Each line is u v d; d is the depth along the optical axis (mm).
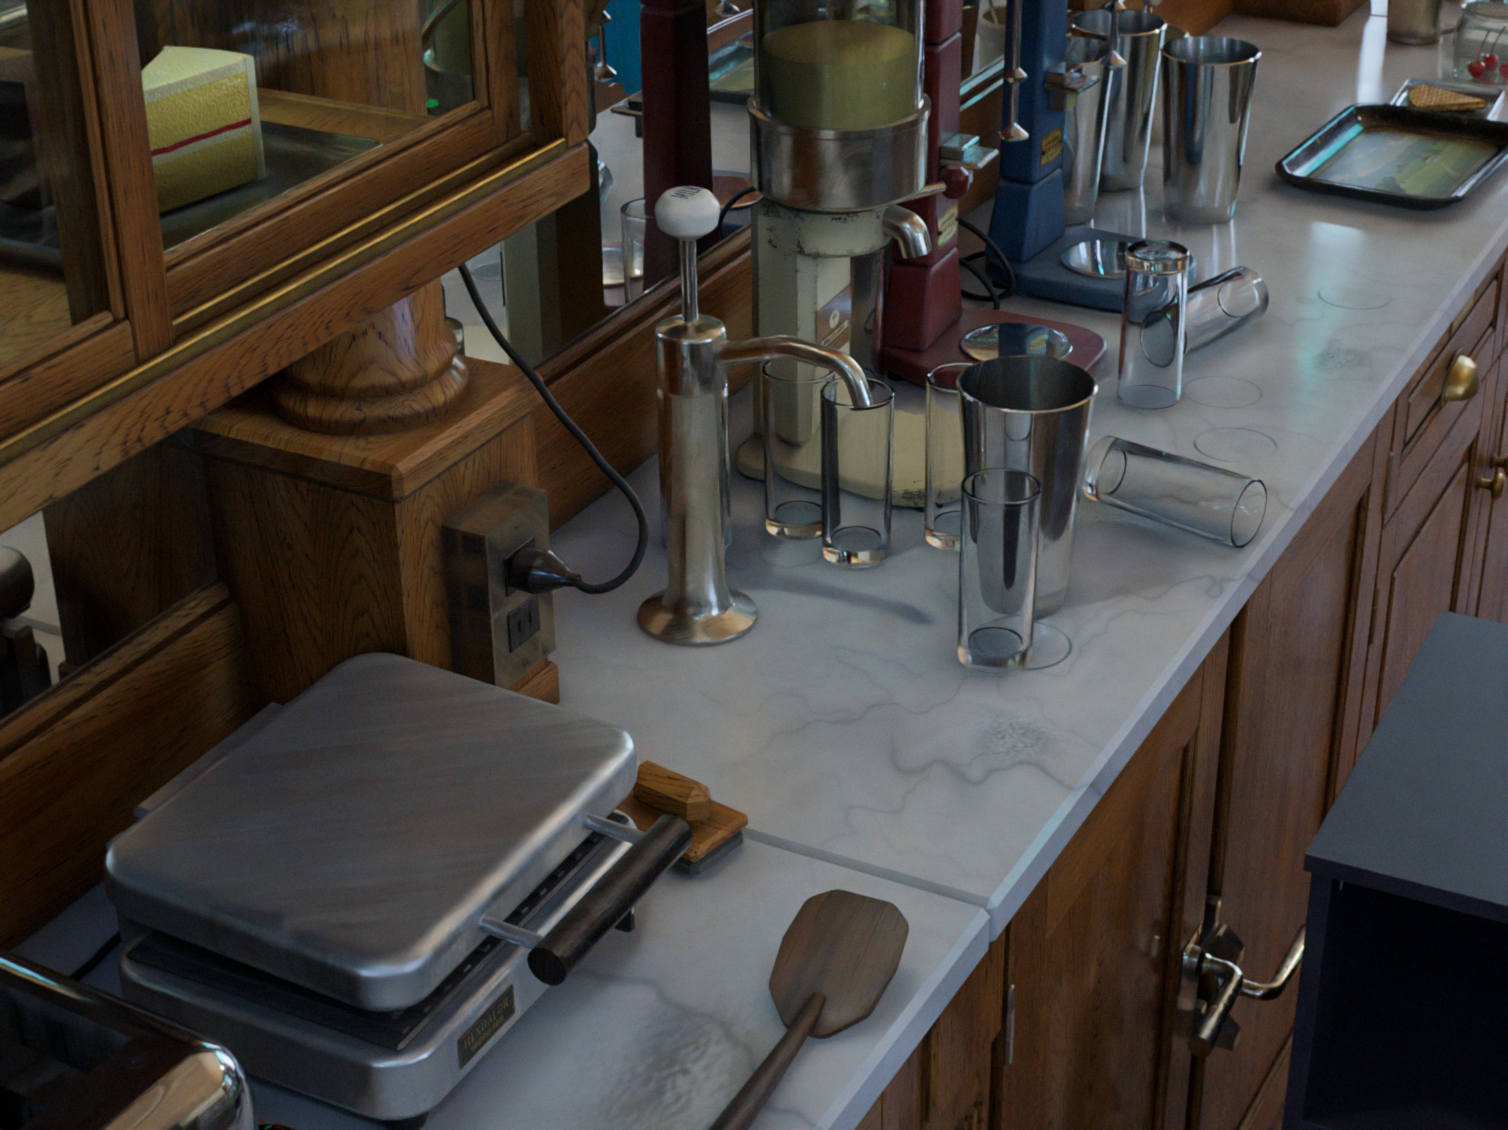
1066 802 1645
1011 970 1649
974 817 1628
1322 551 2207
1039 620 1857
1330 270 2471
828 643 1832
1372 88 2994
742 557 1952
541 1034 1438
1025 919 1652
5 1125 1140
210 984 1371
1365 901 1946
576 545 1974
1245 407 2187
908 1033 1454
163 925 1348
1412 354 2297
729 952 1504
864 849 1598
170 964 1385
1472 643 2053
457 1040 1349
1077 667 1796
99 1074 1134
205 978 1373
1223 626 1895
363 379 1545
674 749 1707
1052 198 2445
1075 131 2534
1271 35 3195
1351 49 3138
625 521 2009
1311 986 1844
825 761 1691
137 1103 1120
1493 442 2895
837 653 1818
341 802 1410
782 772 1679
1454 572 2881
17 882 1501
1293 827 2374
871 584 1910
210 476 1601
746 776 1676
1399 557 2583
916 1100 1552
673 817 1419
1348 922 1897
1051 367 1846
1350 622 2382
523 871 1376
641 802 1606
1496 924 2119
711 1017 1450
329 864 1359
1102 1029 1915
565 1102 1385
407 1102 1331
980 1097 1657
